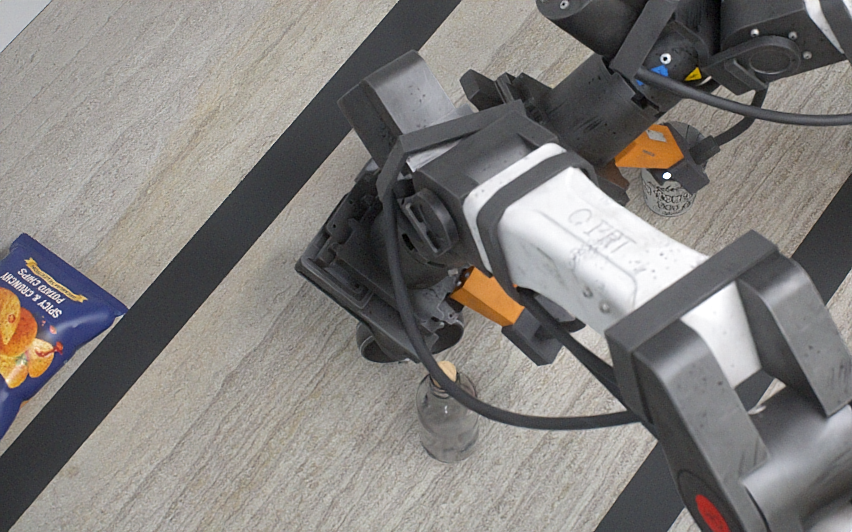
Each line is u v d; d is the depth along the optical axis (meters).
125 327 1.443
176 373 1.424
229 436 1.399
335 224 1.305
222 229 1.483
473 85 1.304
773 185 1.494
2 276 1.416
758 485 0.980
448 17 1.576
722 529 1.001
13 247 1.442
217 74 1.553
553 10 1.221
